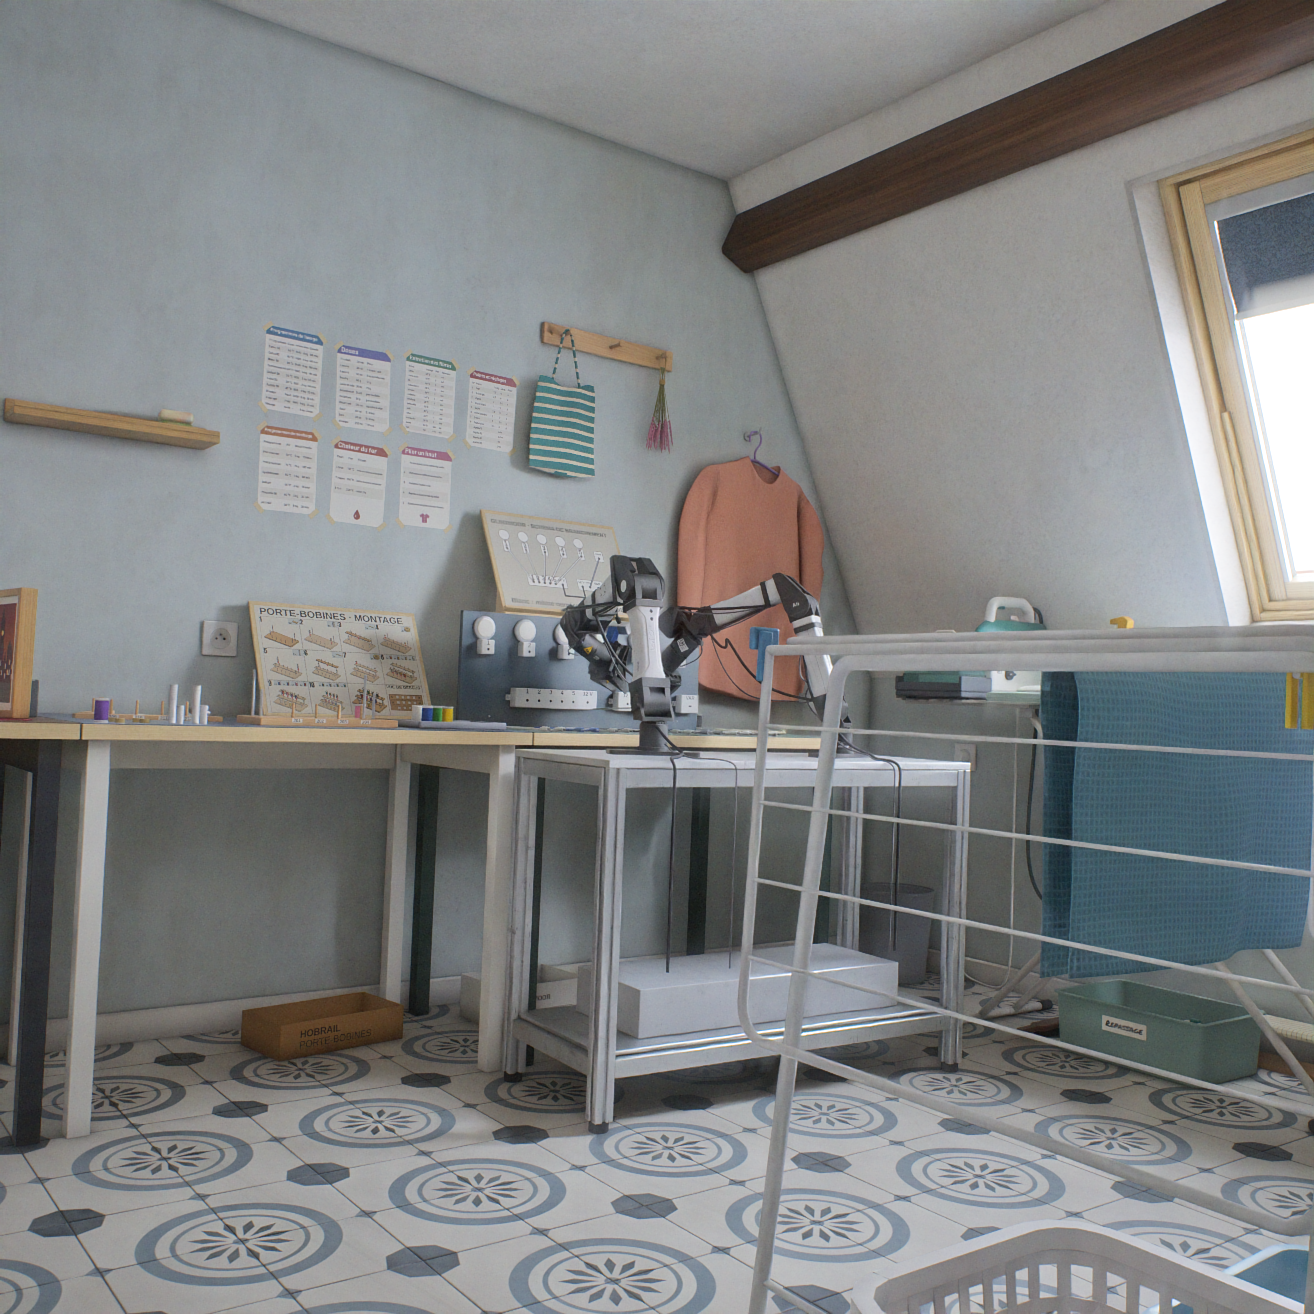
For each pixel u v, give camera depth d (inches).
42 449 114.58
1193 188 124.06
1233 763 49.12
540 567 139.73
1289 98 109.40
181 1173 87.04
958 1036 118.99
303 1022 115.49
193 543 122.36
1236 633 33.86
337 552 130.88
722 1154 94.76
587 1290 72.16
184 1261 73.83
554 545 142.54
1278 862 51.21
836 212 145.73
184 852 121.68
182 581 121.73
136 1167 87.80
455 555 138.81
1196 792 47.78
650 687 112.00
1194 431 128.60
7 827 112.71
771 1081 113.66
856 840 131.82
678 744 123.72
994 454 146.56
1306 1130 105.71
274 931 126.77
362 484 132.52
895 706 172.40
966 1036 132.14
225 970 123.90
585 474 146.61
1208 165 120.82
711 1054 103.85
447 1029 127.01
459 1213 82.15
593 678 126.57
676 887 156.26
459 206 139.36
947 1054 118.63
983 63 129.36
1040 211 130.80
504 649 130.44
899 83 134.71
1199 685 48.04
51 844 92.17
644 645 111.37
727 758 109.66
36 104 114.47
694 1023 106.48
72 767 98.88
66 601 115.68
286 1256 74.98
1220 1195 90.41
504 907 114.08
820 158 149.26
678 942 156.38
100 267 117.57
